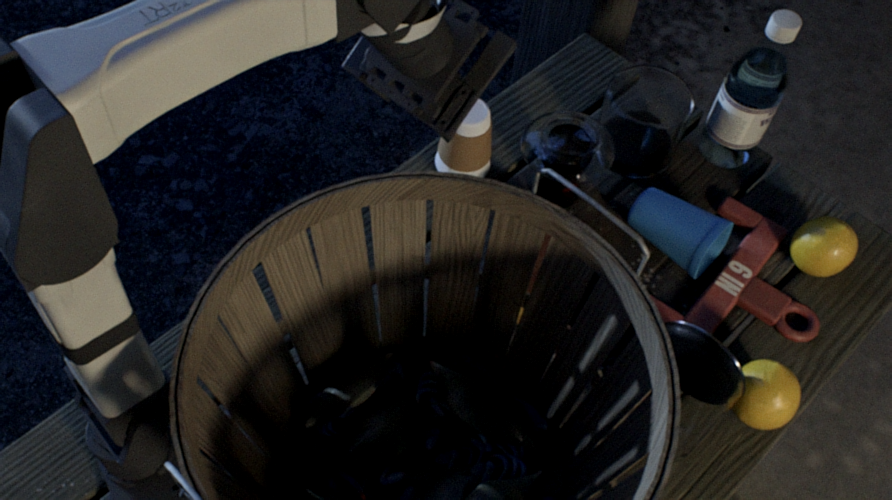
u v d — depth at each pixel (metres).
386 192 0.722
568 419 0.808
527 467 0.820
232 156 1.752
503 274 0.783
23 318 1.530
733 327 0.925
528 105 1.094
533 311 0.793
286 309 0.757
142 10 0.490
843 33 2.018
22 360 1.485
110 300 0.596
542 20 1.425
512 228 0.740
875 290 0.955
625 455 0.674
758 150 1.064
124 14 0.490
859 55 1.978
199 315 0.637
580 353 0.761
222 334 0.681
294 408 0.839
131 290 1.569
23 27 1.942
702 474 0.830
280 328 0.768
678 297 0.941
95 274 0.556
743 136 0.990
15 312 1.537
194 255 1.616
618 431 0.701
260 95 1.849
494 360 0.872
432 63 0.687
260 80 1.874
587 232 0.695
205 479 0.586
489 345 0.860
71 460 0.818
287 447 0.824
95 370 0.638
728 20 2.031
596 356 0.738
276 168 1.739
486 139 0.955
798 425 1.464
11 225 0.471
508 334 0.834
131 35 0.478
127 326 0.628
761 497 1.392
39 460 0.817
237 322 0.702
